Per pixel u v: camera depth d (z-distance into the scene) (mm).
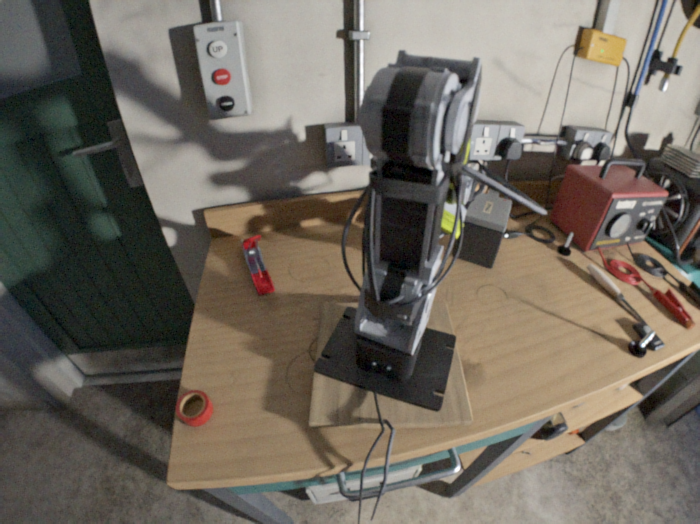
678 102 703
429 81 203
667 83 598
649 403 1107
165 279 1001
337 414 388
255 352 478
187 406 401
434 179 260
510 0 508
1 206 707
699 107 708
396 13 508
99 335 1121
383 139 225
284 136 630
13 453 929
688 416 1025
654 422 1005
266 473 340
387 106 210
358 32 500
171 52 478
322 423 379
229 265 638
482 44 564
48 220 780
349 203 726
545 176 810
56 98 582
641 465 916
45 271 883
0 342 847
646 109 708
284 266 634
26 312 956
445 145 228
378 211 310
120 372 1274
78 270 914
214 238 714
